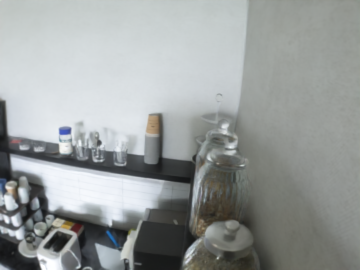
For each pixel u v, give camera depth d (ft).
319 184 1.135
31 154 3.982
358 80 0.840
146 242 2.740
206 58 3.925
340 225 0.860
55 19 3.950
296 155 1.508
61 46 4.085
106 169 3.878
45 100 4.403
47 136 4.609
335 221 0.909
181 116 4.229
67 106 4.389
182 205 4.666
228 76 3.967
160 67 4.039
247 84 3.475
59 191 4.910
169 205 4.694
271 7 2.263
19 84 4.371
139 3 3.768
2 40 4.142
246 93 3.505
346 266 0.728
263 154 2.322
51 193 4.957
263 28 2.623
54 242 3.600
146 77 4.106
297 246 1.242
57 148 4.354
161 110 4.235
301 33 1.497
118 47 4.009
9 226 3.828
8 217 3.877
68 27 3.976
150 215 4.020
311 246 1.077
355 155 0.840
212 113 4.161
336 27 1.006
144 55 4.008
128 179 4.615
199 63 3.959
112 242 4.543
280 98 1.950
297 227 1.305
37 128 4.588
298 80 1.564
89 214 4.978
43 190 4.966
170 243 2.766
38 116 4.513
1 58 4.254
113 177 4.654
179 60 3.977
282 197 1.654
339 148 0.980
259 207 2.197
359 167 0.799
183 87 4.093
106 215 4.929
